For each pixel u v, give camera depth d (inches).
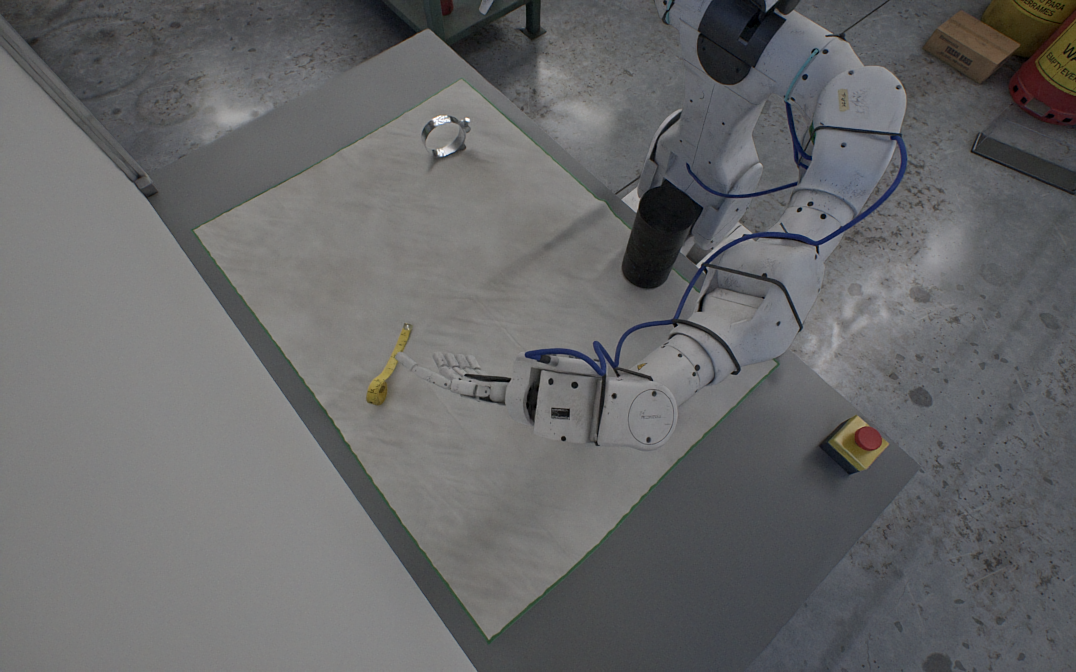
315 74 94.74
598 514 36.74
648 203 39.77
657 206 40.39
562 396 24.36
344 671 15.18
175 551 11.59
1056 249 82.05
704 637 33.85
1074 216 84.66
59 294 15.53
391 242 45.47
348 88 52.74
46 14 99.98
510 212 46.93
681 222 40.36
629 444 24.64
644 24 101.46
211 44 97.41
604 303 43.37
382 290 43.58
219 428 20.31
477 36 99.38
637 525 36.52
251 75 94.39
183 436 16.53
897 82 28.58
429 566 35.28
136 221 34.76
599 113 92.01
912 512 65.86
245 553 14.70
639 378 26.48
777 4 30.28
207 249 44.90
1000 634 60.58
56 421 10.95
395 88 52.84
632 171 86.95
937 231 83.07
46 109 33.62
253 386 31.74
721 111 37.41
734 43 32.73
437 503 36.87
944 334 75.85
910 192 86.09
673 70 96.55
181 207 46.64
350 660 16.12
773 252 28.32
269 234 45.61
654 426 25.16
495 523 36.40
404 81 53.25
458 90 52.82
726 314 28.47
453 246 45.41
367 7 102.19
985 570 63.30
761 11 31.86
